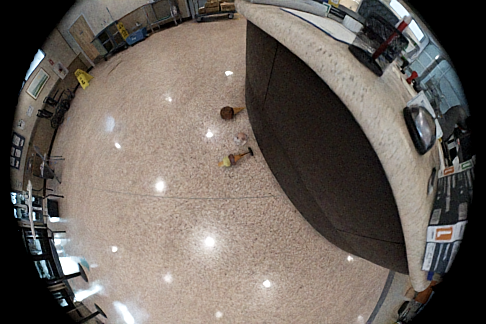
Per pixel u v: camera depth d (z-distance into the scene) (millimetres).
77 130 966
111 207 732
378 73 103
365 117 113
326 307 508
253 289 619
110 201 746
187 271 647
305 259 678
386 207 160
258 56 389
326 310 493
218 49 1225
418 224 55
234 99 987
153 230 715
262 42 312
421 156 72
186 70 1111
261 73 426
